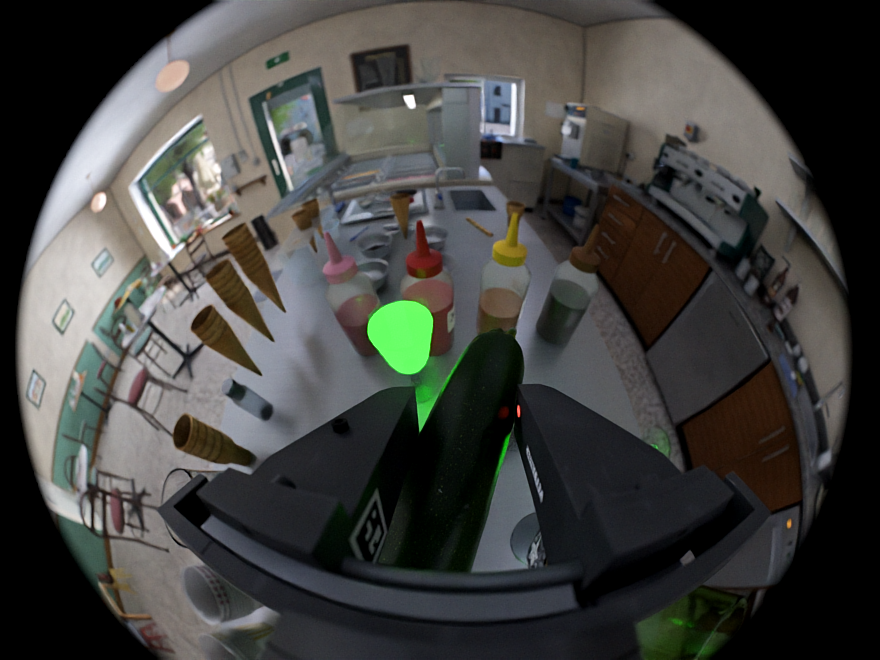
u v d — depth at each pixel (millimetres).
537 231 2275
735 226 450
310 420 327
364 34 797
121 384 1504
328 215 770
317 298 483
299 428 320
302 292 502
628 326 1483
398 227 637
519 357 116
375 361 380
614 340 1421
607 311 1578
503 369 106
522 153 1879
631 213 1138
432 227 545
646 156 1087
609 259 1537
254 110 1260
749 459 349
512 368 108
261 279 339
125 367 1697
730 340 561
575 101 1447
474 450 85
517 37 829
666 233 888
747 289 454
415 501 76
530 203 2402
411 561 62
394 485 69
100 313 1205
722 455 545
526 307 426
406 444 87
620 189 1151
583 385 329
